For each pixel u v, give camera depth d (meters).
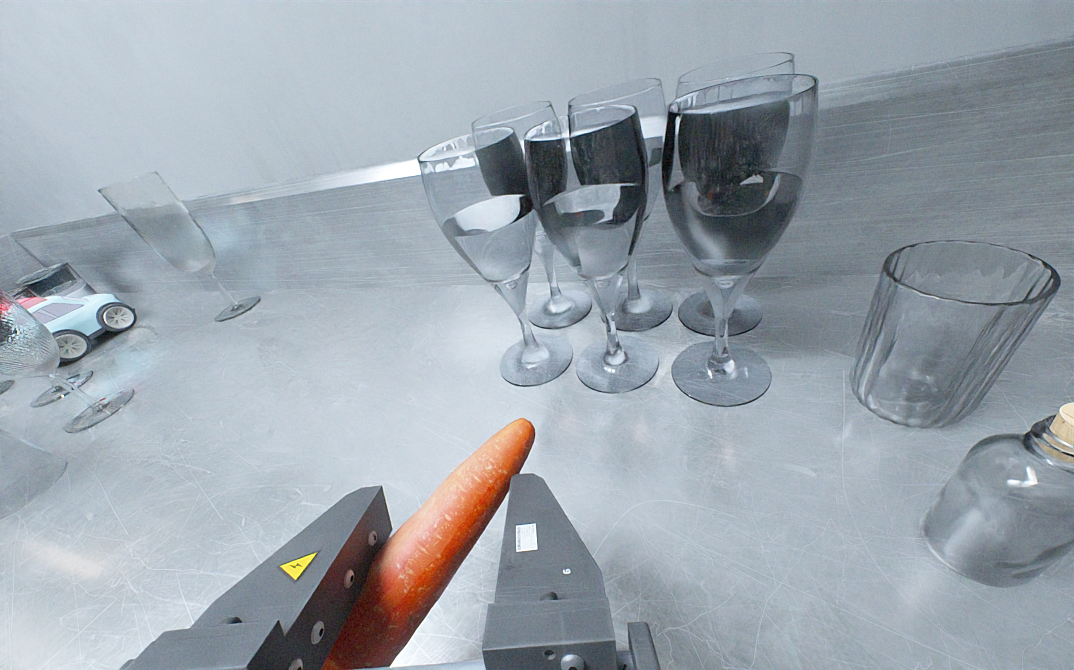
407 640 0.162
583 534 0.244
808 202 0.346
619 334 0.385
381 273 0.580
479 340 0.431
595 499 0.260
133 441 0.433
